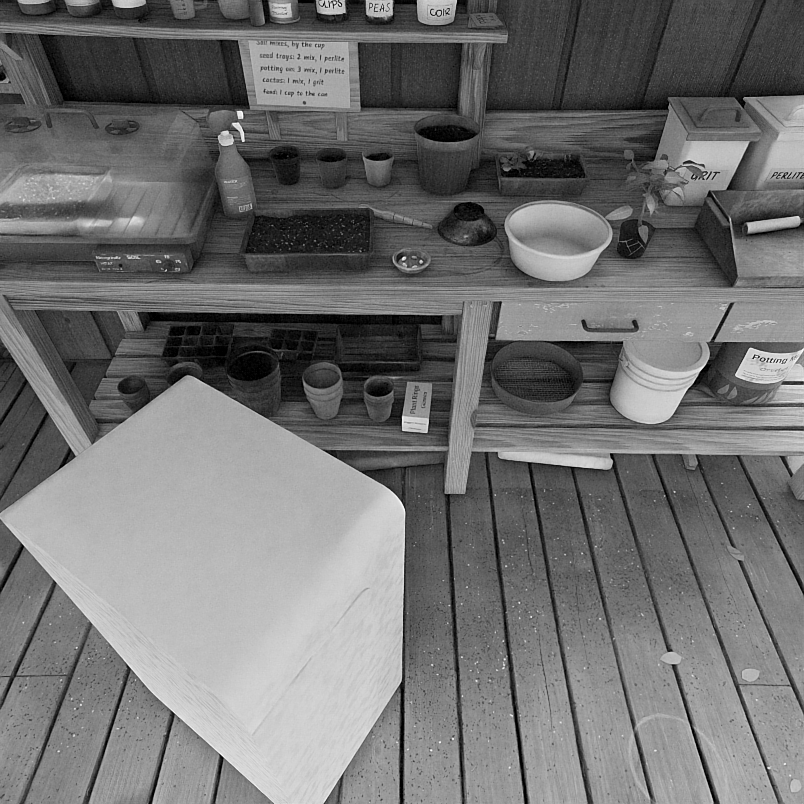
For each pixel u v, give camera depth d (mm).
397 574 1104
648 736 1530
